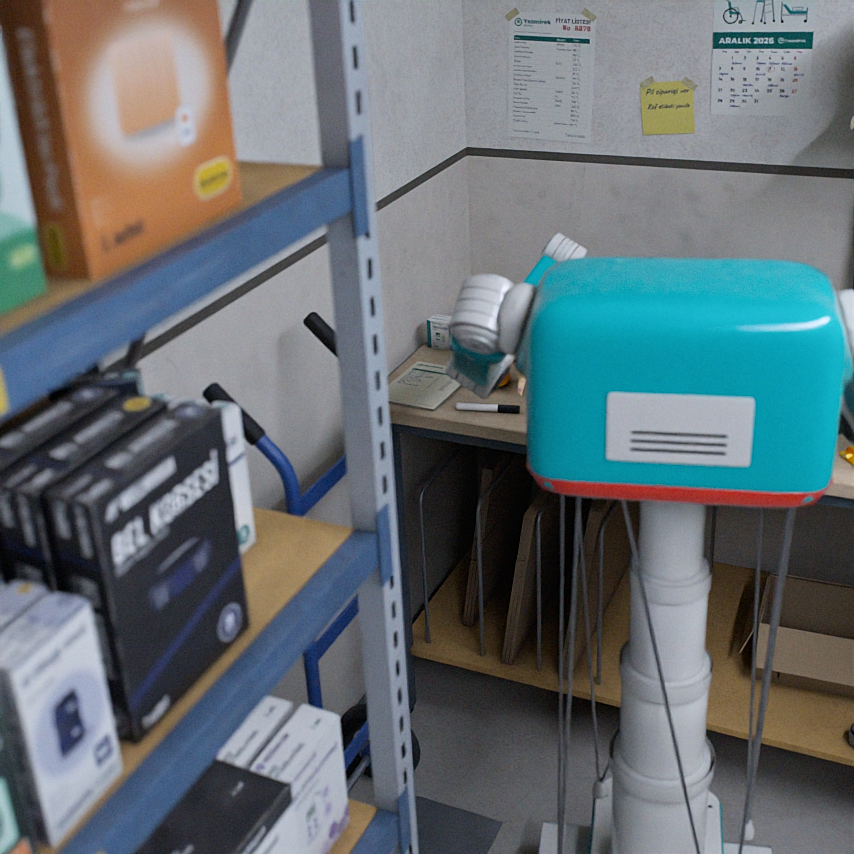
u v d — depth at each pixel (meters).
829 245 2.660
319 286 2.355
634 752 1.924
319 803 1.639
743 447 1.579
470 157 2.952
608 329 1.556
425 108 2.697
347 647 2.700
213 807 1.439
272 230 1.210
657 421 1.589
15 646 1.022
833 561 2.966
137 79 1.051
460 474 3.211
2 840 0.996
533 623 2.836
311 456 2.420
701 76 2.634
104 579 1.114
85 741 1.104
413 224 2.720
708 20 2.580
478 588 2.826
